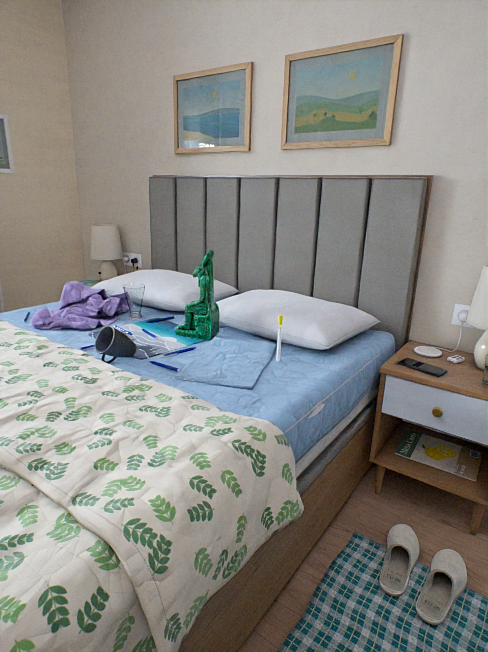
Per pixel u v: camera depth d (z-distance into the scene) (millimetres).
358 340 1631
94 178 2777
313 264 1910
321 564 1322
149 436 882
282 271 2005
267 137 1971
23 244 2681
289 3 1774
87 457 810
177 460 801
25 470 770
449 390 1357
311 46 1759
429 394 1406
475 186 1526
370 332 1731
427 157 1596
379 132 1666
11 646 493
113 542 604
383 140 1657
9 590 555
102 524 633
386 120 1635
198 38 2073
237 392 1179
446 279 1651
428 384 1393
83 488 726
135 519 641
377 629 1123
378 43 1592
